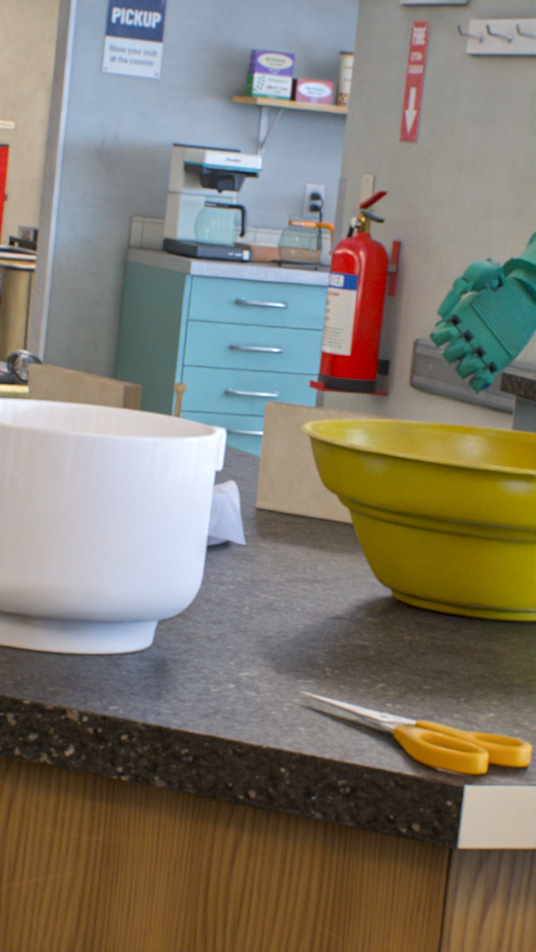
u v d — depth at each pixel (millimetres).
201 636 2007
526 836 1629
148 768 1691
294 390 8953
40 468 1840
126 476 1849
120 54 9160
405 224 7064
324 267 9015
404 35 7127
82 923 1757
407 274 7038
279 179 9434
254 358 8886
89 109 9152
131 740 1694
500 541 2158
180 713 1728
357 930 1681
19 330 10879
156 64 9211
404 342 7033
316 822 1687
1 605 1864
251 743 1663
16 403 2017
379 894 1673
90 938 1755
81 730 1708
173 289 8853
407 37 7110
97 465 1842
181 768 1682
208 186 8949
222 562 2377
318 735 1705
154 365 8976
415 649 2045
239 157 8921
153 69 9209
